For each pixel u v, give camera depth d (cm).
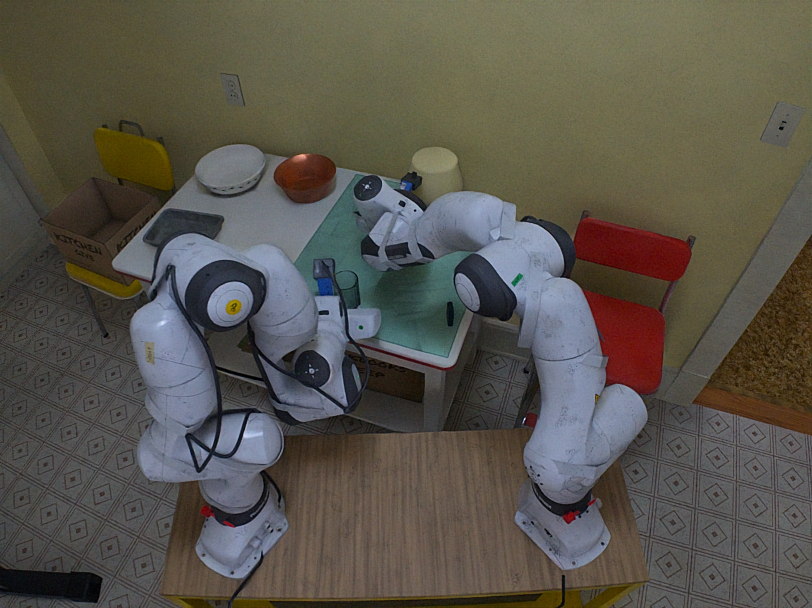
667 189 145.6
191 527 116.9
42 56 191.1
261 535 112.6
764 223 141.2
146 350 75.5
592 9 118.3
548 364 84.3
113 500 187.6
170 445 85.3
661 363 148.5
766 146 125.7
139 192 196.3
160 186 199.7
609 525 115.2
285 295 85.2
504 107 145.7
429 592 107.7
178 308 77.8
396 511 119.0
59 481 192.1
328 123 171.0
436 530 116.0
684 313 176.2
